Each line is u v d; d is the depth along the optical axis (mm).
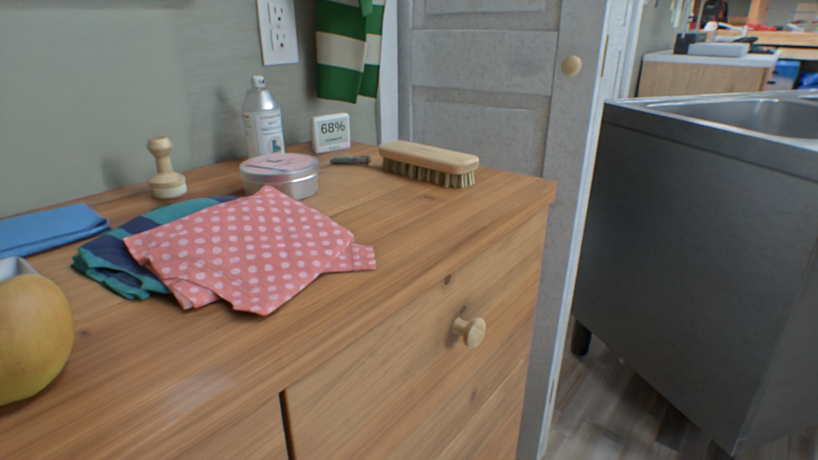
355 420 394
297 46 788
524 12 835
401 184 610
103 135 591
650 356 1254
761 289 938
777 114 1416
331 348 335
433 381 491
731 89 2313
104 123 588
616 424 1331
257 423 304
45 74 527
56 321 252
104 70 573
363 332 361
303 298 359
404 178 633
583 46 794
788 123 1395
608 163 1319
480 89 921
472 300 517
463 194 573
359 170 669
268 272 373
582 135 845
